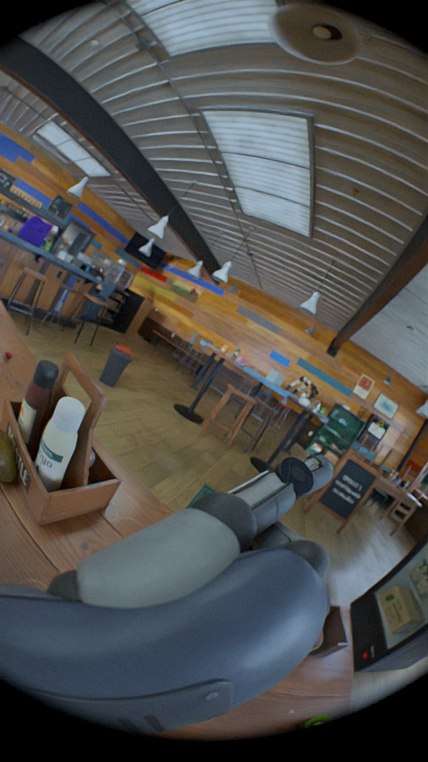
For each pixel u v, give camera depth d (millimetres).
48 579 172
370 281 2875
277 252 3978
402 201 1285
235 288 6984
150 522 410
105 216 5825
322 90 707
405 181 1060
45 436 281
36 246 2428
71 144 2576
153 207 3640
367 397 5420
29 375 610
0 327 713
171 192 3641
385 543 2132
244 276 6431
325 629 212
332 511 2180
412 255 1405
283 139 1449
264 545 60
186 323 7432
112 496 381
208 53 638
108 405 2324
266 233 3545
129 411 2496
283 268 4479
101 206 5487
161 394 3670
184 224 4470
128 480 501
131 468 1624
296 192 2141
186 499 1627
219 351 3399
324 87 667
